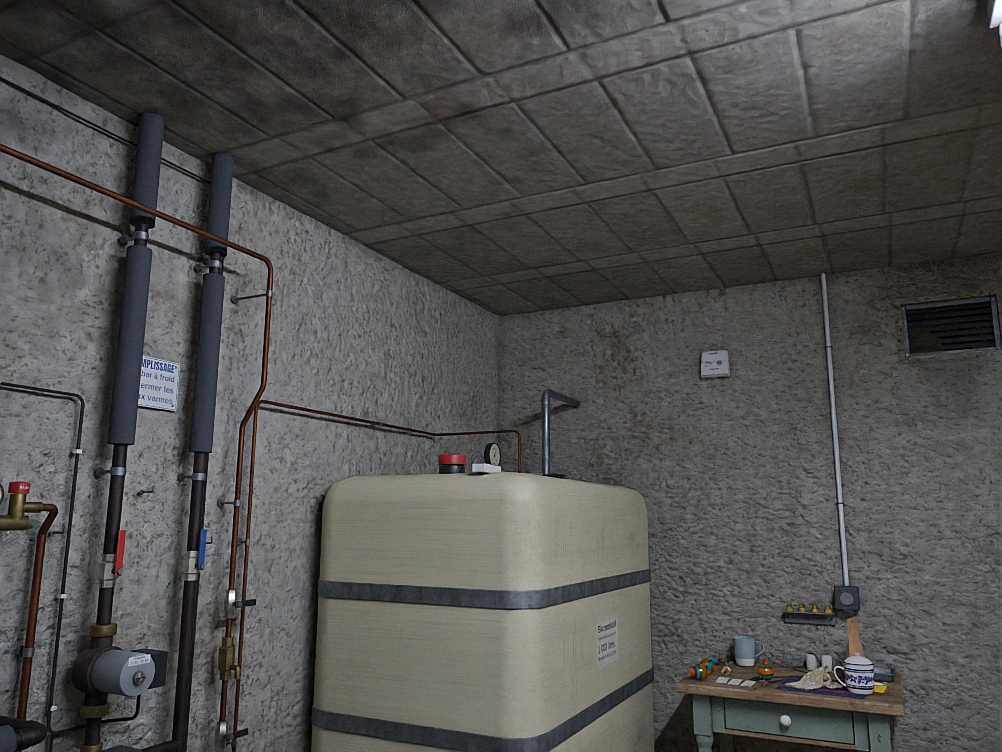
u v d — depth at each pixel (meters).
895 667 2.603
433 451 2.941
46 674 1.548
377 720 2.025
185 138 1.904
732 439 2.979
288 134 1.881
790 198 2.234
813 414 2.855
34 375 1.576
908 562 2.639
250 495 2.030
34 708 1.522
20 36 1.504
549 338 3.413
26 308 1.570
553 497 2.084
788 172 2.068
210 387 1.871
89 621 1.637
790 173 2.074
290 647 2.172
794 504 2.837
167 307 1.893
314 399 2.352
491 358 3.448
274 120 1.815
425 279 2.995
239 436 1.977
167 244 1.901
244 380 2.099
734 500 2.937
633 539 2.680
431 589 2.017
